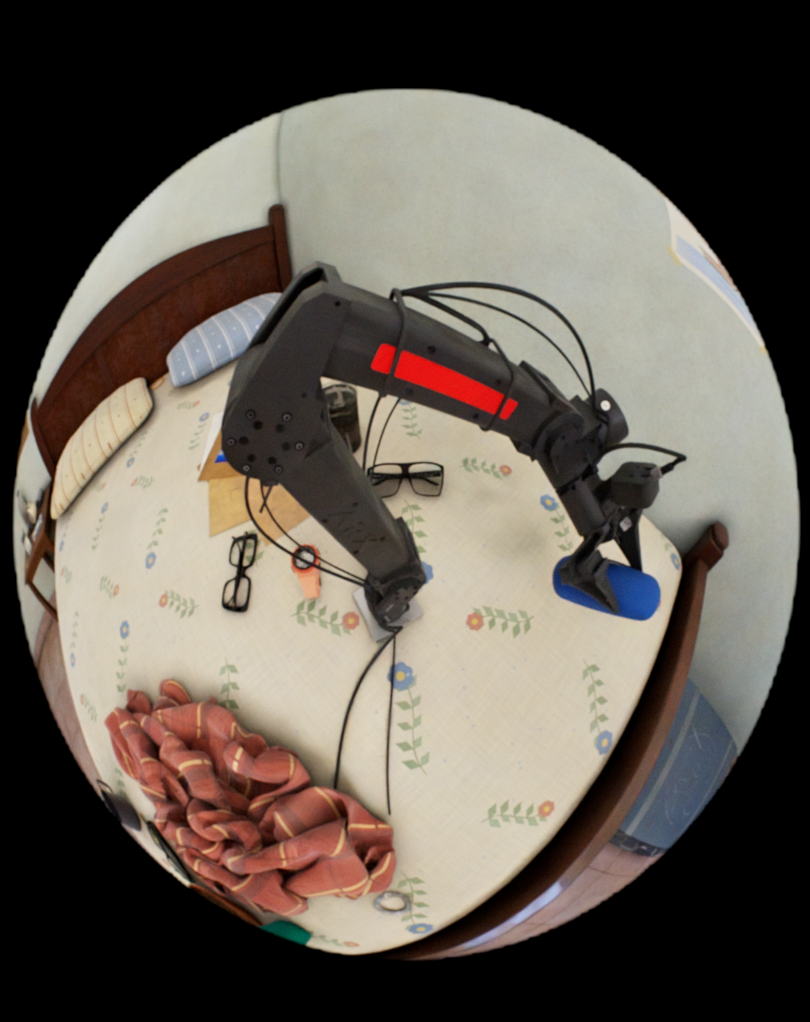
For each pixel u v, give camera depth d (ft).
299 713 1.357
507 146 1.087
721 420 1.256
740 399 1.009
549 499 2.044
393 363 0.595
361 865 0.810
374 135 1.529
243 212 2.762
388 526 1.052
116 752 0.854
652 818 1.162
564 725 1.298
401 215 2.232
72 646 1.315
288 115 1.216
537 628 1.586
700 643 2.117
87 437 2.039
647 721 1.203
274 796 1.022
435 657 1.521
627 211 0.914
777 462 0.794
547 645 1.535
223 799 0.893
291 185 2.650
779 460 0.758
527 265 1.843
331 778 1.192
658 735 1.039
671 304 1.159
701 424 1.435
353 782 1.184
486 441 2.334
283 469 0.649
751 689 1.310
